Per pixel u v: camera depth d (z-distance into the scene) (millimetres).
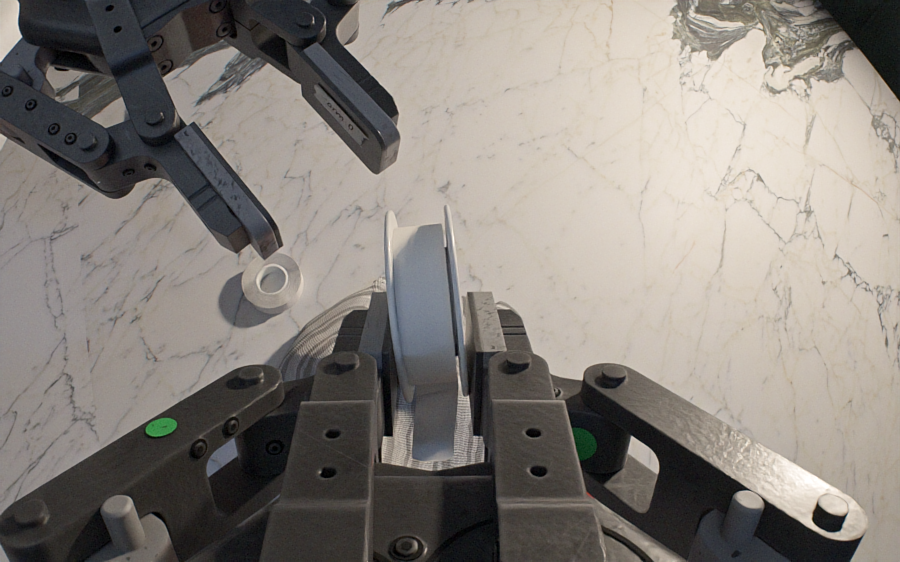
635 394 104
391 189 503
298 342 408
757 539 78
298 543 61
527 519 65
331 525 64
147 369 426
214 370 431
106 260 460
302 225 484
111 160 138
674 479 92
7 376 413
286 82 545
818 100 596
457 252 483
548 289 476
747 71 602
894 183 558
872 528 409
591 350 457
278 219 485
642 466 114
